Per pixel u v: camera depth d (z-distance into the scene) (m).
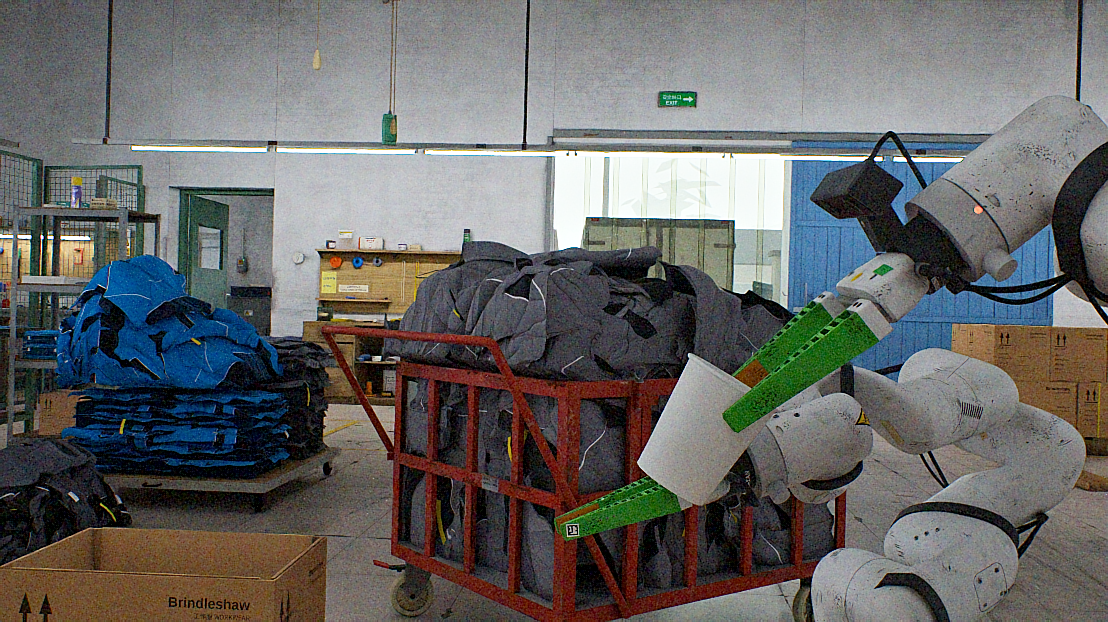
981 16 9.468
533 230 9.821
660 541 2.704
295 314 10.019
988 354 7.490
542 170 9.814
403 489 3.133
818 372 0.682
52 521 3.744
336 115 9.986
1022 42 9.437
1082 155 0.677
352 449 6.620
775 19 9.628
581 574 2.816
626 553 2.573
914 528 1.194
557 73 9.802
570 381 2.491
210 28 10.094
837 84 9.579
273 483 4.630
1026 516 1.228
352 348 9.457
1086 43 9.389
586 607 2.508
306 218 10.011
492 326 2.647
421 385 3.071
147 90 10.148
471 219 9.872
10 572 2.102
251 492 4.522
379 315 9.948
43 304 8.402
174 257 10.293
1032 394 7.350
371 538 4.152
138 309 4.593
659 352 2.727
